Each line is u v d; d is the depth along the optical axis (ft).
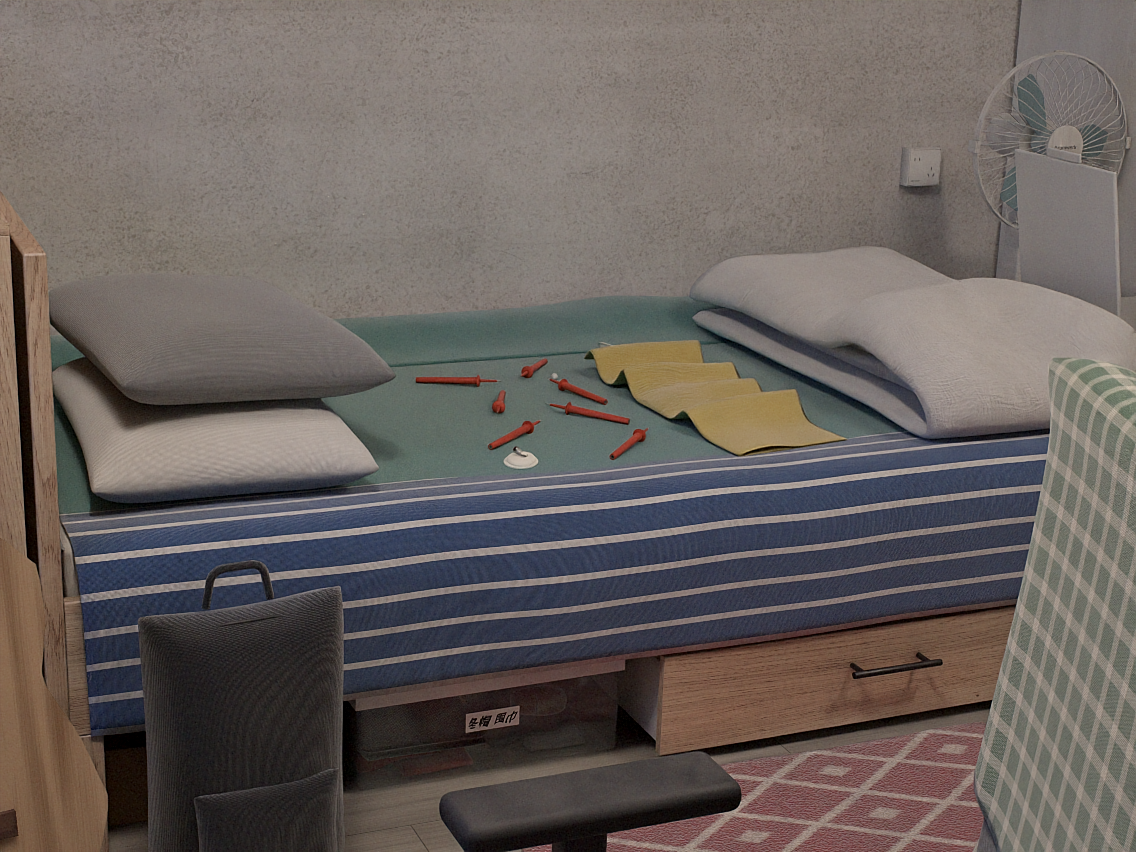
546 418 10.399
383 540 8.746
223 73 11.789
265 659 7.917
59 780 7.473
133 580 8.297
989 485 10.051
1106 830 3.947
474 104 12.503
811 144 13.602
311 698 8.046
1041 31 13.730
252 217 12.118
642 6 12.785
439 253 12.697
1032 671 4.527
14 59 11.268
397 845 8.857
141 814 8.969
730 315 12.286
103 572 8.247
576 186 12.960
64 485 9.011
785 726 9.962
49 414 7.944
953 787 9.567
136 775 8.905
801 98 13.465
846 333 10.700
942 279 12.049
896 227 14.086
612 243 13.189
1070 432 4.428
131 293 9.590
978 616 10.281
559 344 12.015
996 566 10.199
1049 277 11.978
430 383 11.033
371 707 9.198
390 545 8.757
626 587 9.281
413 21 12.182
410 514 8.838
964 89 13.989
